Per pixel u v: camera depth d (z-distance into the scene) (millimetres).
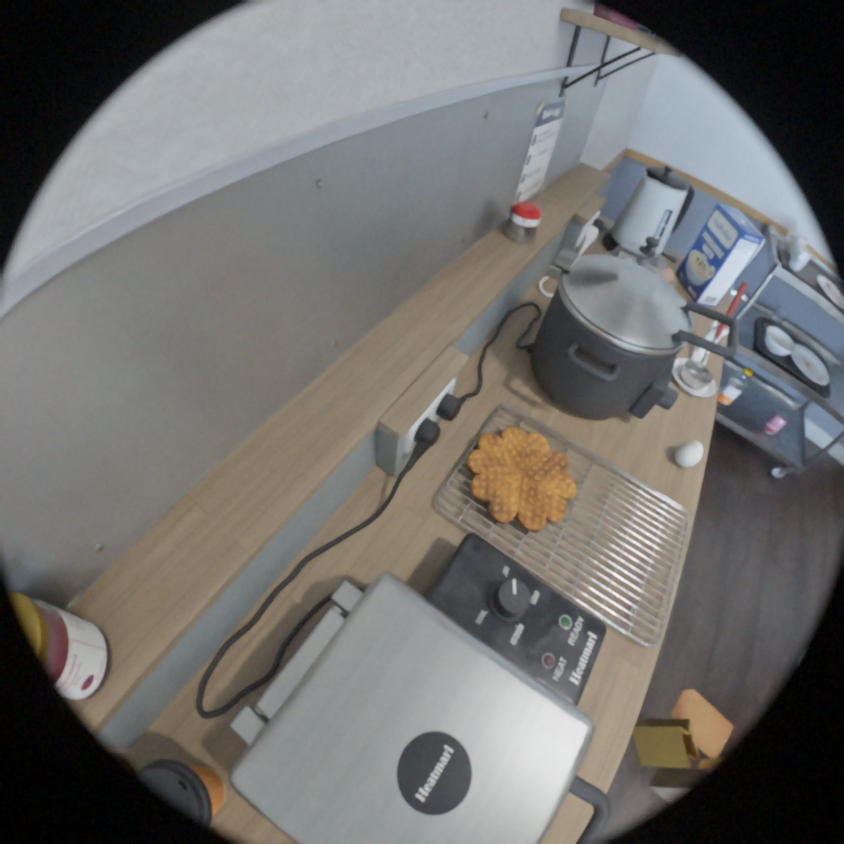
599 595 515
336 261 431
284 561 479
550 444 630
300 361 469
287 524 432
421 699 329
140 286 257
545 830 275
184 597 347
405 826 271
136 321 268
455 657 351
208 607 356
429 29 349
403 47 338
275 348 419
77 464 277
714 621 1363
